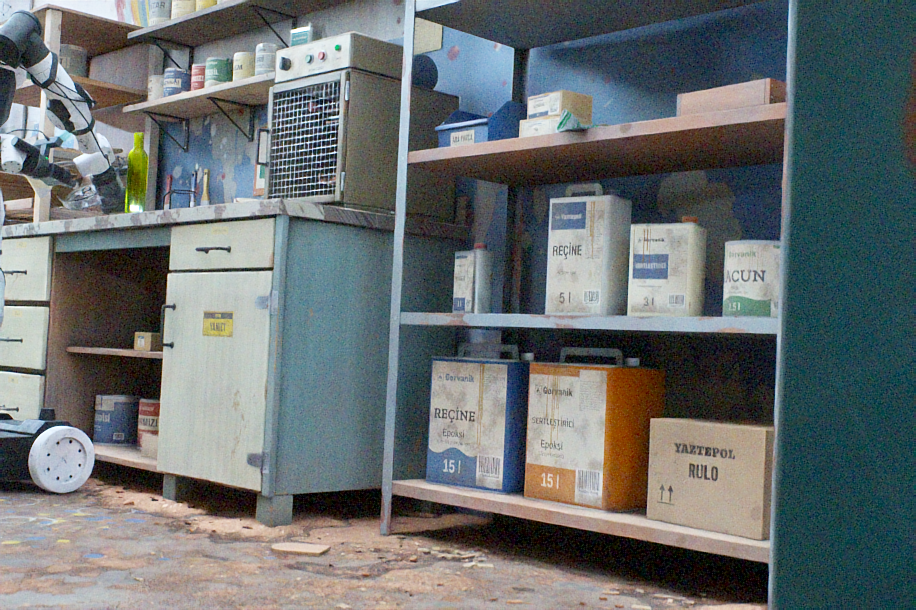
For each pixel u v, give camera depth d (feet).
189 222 10.851
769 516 7.578
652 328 7.985
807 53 0.878
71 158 14.986
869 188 0.837
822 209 0.862
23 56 11.203
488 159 9.497
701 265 8.412
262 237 9.981
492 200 11.367
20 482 12.122
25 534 9.048
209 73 13.981
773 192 9.171
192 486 11.038
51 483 11.282
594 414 8.627
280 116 11.338
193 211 10.734
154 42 15.120
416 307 10.979
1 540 8.772
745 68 9.422
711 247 9.546
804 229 0.871
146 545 8.845
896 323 0.816
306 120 11.561
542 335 10.800
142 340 12.433
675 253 8.306
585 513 8.421
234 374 10.150
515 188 11.012
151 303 13.760
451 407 9.717
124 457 11.675
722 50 9.589
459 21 10.167
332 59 10.656
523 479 9.474
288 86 11.034
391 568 8.385
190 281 10.754
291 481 9.956
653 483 8.247
